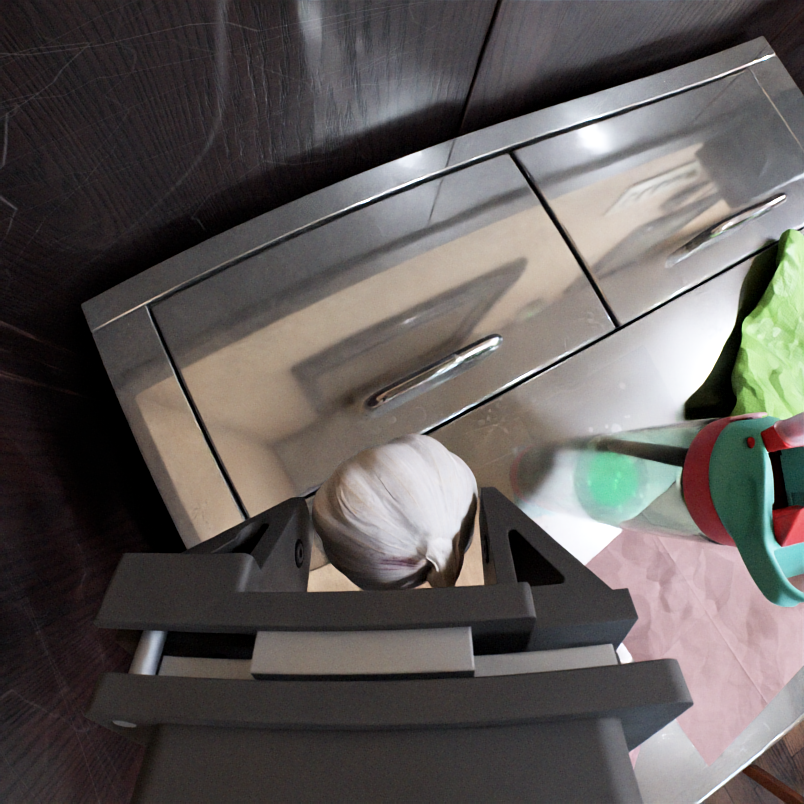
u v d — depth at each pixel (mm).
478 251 355
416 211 355
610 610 102
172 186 288
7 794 185
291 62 242
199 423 323
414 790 62
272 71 241
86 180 244
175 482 313
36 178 224
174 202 304
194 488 314
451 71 312
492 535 122
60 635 262
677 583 340
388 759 66
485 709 67
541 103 408
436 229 354
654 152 389
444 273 350
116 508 412
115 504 414
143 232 315
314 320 335
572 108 387
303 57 242
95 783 228
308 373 330
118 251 319
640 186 381
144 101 217
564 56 350
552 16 294
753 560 185
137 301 326
